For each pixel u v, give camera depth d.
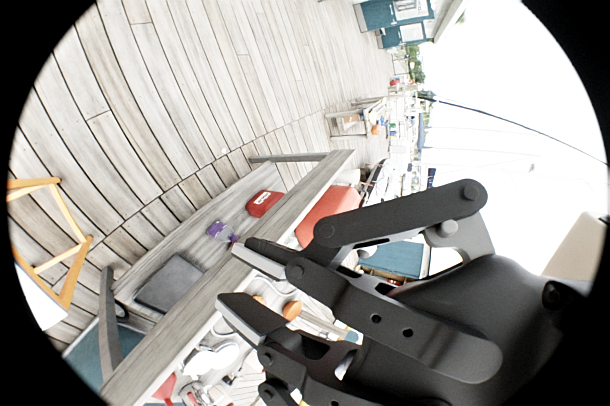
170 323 0.284
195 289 0.367
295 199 0.617
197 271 0.830
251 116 1.307
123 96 0.547
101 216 0.559
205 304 0.324
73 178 0.428
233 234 0.800
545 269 0.050
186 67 0.777
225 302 0.070
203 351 0.295
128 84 0.548
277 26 1.271
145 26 0.473
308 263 0.056
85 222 0.488
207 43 0.821
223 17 0.821
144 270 0.588
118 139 0.588
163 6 0.482
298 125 1.841
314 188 0.648
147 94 0.650
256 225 0.544
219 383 0.383
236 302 0.074
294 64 1.601
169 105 0.774
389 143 7.752
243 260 0.072
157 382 0.163
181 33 0.656
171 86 0.747
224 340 0.422
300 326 2.537
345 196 0.702
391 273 4.580
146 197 0.766
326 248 0.060
